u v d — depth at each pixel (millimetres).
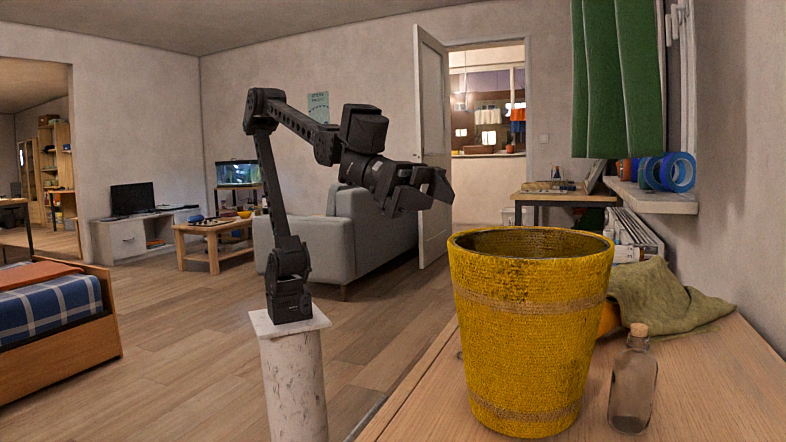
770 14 507
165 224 4944
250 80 5286
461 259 352
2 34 3250
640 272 602
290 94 5069
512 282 322
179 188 5422
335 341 2327
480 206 6153
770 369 426
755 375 419
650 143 745
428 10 4256
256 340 2349
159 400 1700
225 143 5595
